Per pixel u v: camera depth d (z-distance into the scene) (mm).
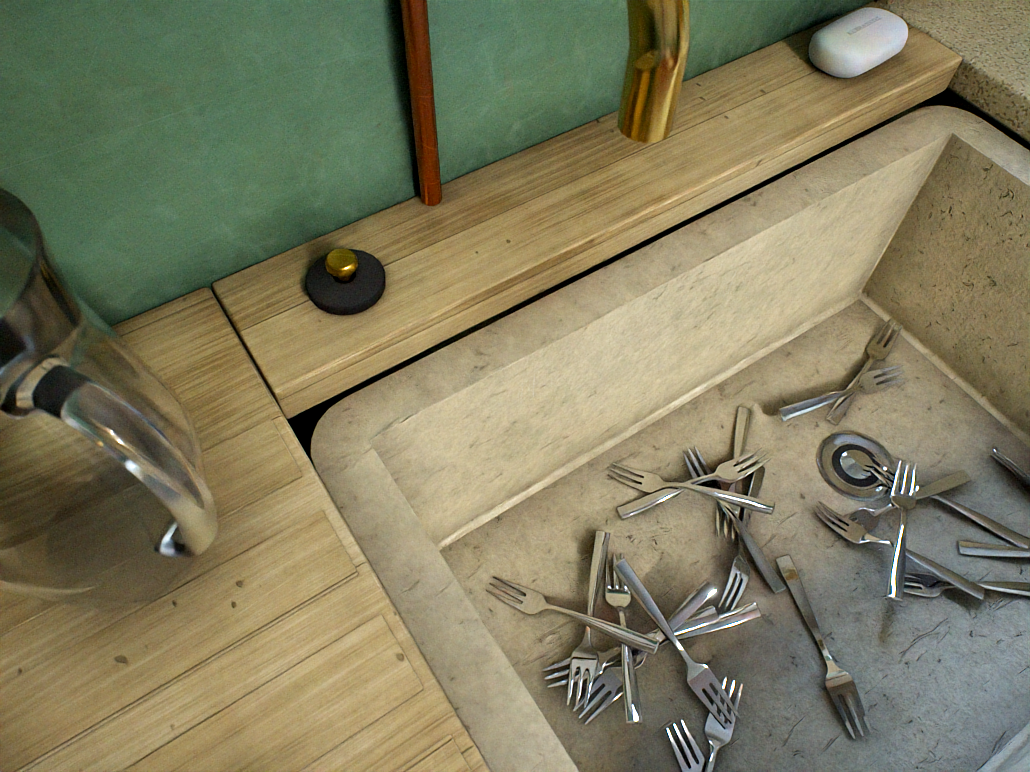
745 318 734
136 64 404
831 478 741
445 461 594
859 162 670
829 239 713
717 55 672
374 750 376
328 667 395
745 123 639
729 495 700
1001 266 714
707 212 862
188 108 437
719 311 687
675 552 698
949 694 637
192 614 408
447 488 630
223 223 506
